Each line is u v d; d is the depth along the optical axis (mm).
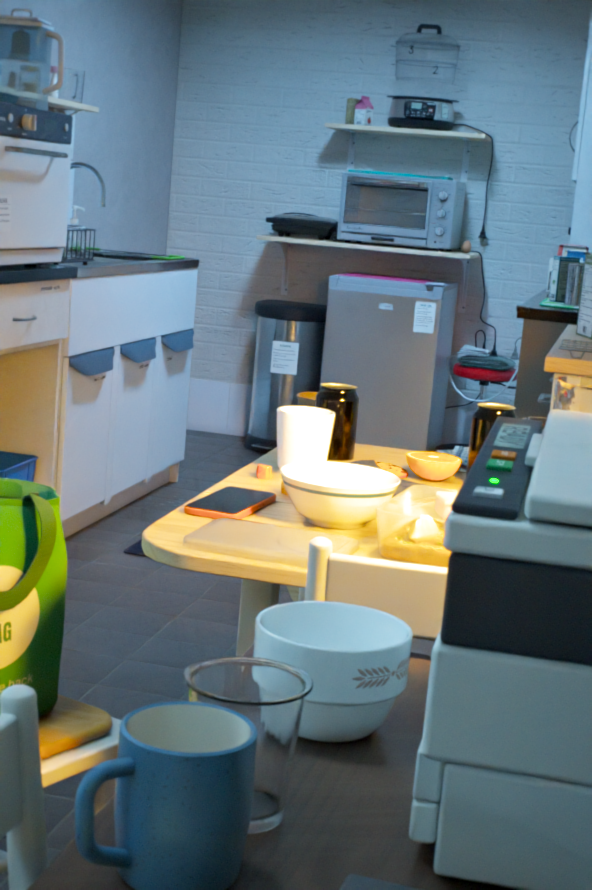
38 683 1670
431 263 6109
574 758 787
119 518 4664
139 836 762
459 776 803
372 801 921
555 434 992
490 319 6084
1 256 3574
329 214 6187
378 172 5789
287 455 1920
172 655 3340
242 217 6289
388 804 919
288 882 803
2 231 3533
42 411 4070
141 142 5912
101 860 756
